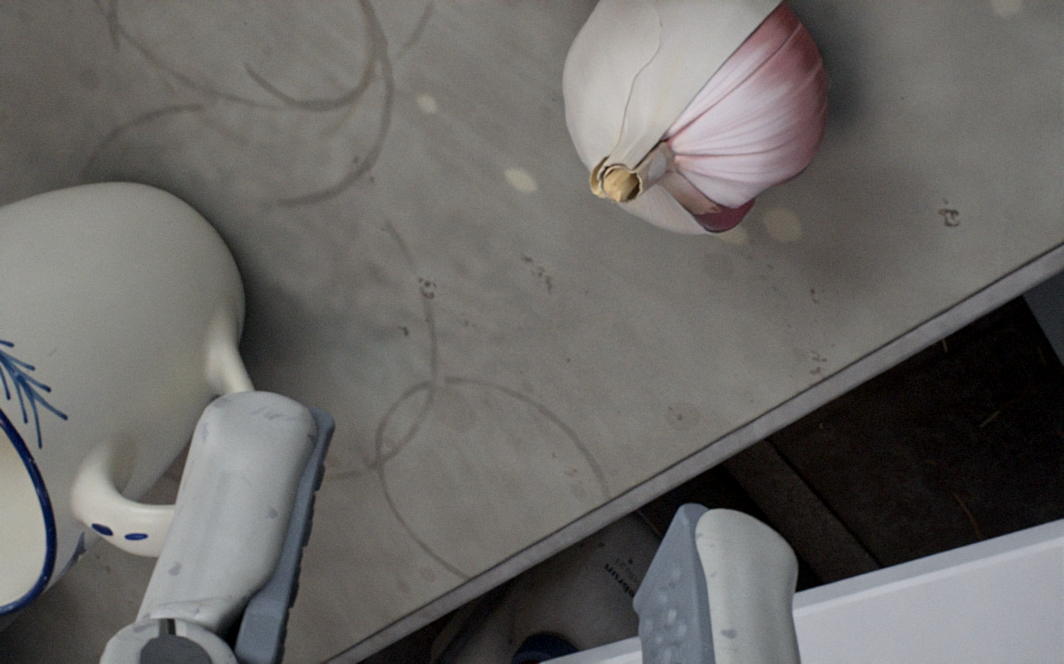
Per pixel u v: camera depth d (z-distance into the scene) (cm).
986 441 148.7
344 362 49.9
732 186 35.9
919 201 39.8
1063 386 143.0
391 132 45.2
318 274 48.7
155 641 15.0
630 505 48.0
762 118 35.2
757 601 17.8
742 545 18.3
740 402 44.7
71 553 43.1
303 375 50.8
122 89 48.5
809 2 38.6
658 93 35.4
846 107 39.4
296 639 56.8
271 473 17.1
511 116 43.4
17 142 51.3
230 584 15.8
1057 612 46.7
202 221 49.0
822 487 158.4
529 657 141.9
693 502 155.5
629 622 145.1
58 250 44.2
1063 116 37.4
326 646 56.3
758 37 35.4
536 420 47.9
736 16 35.4
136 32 47.3
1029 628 47.3
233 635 16.0
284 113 46.5
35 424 41.0
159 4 46.5
